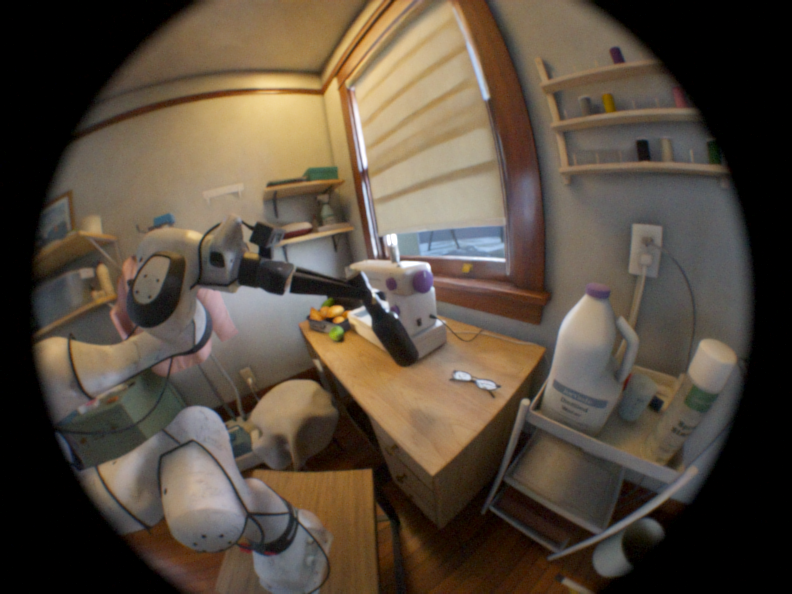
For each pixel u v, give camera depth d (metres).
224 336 0.900
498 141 0.511
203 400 1.063
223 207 0.992
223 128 0.842
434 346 0.670
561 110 0.312
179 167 0.758
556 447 0.487
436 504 0.441
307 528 0.265
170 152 0.691
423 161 0.757
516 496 0.489
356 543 0.280
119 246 0.626
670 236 0.223
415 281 0.561
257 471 0.456
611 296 0.386
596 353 0.237
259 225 0.231
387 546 0.543
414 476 0.483
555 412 0.314
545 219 0.479
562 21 0.152
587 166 0.299
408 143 0.777
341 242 1.501
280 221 1.223
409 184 0.868
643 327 0.322
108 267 0.596
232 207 1.025
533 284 0.558
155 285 0.169
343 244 1.513
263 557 0.183
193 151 0.780
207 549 0.083
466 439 0.354
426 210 0.847
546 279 0.534
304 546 0.231
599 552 0.230
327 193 1.361
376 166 1.001
